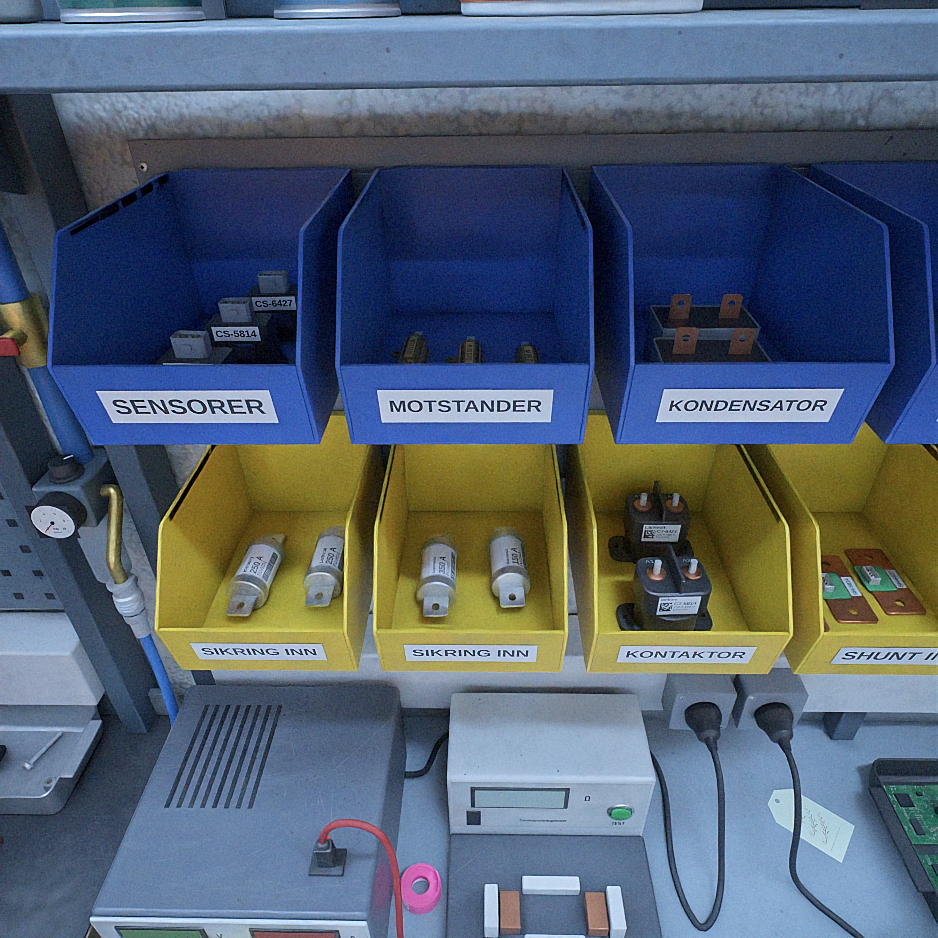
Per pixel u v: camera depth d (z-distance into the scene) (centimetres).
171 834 64.9
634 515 63.0
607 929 66.7
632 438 42.7
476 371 39.0
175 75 23.9
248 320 48.9
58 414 64.0
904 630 58.5
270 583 62.0
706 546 67.6
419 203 54.6
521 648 52.9
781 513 52.8
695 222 55.0
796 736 89.0
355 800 67.5
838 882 74.2
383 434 42.8
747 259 56.7
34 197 51.5
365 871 61.9
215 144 53.7
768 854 76.8
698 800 82.1
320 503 72.5
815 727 90.1
